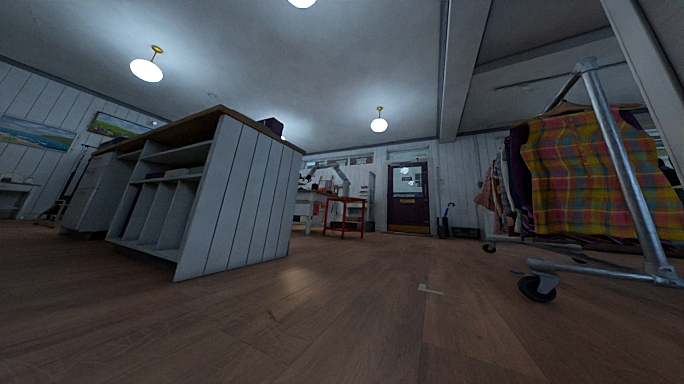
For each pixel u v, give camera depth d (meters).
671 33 0.170
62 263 0.765
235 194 0.835
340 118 3.568
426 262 1.138
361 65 2.308
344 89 2.756
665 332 0.470
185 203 0.849
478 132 3.768
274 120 1.325
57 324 0.379
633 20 0.197
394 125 3.727
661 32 0.177
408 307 0.534
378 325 0.435
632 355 0.376
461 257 1.368
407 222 3.895
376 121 2.991
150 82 2.822
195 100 3.226
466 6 1.480
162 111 3.649
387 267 0.970
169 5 1.739
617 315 0.552
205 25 1.909
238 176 0.852
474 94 2.719
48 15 1.890
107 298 0.496
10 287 0.530
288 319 0.441
